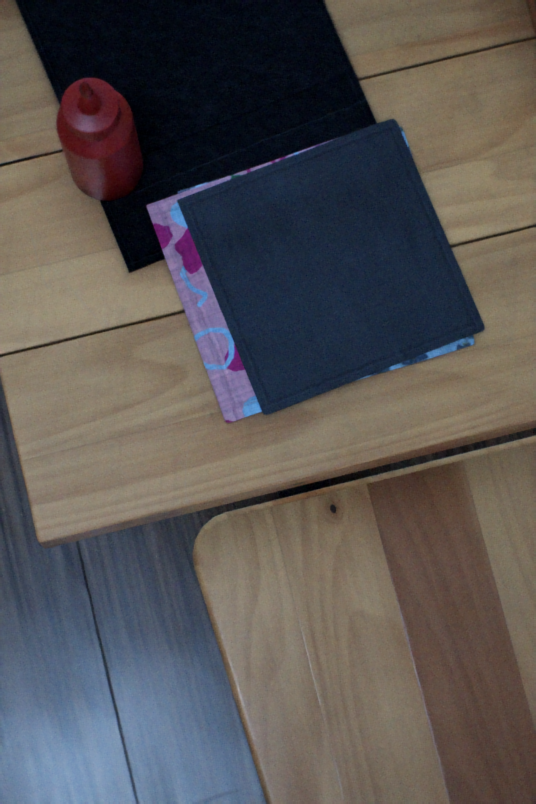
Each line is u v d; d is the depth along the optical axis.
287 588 1.936
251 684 1.919
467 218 1.704
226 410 1.673
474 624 1.928
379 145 1.710
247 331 1.684
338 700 1.916
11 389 1.680
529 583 1.935
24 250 1.703
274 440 1.670
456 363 1.681
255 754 1.908
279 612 1.932
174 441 1.670
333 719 1.912
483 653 1.923
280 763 1.905
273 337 1.683
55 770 2.355
